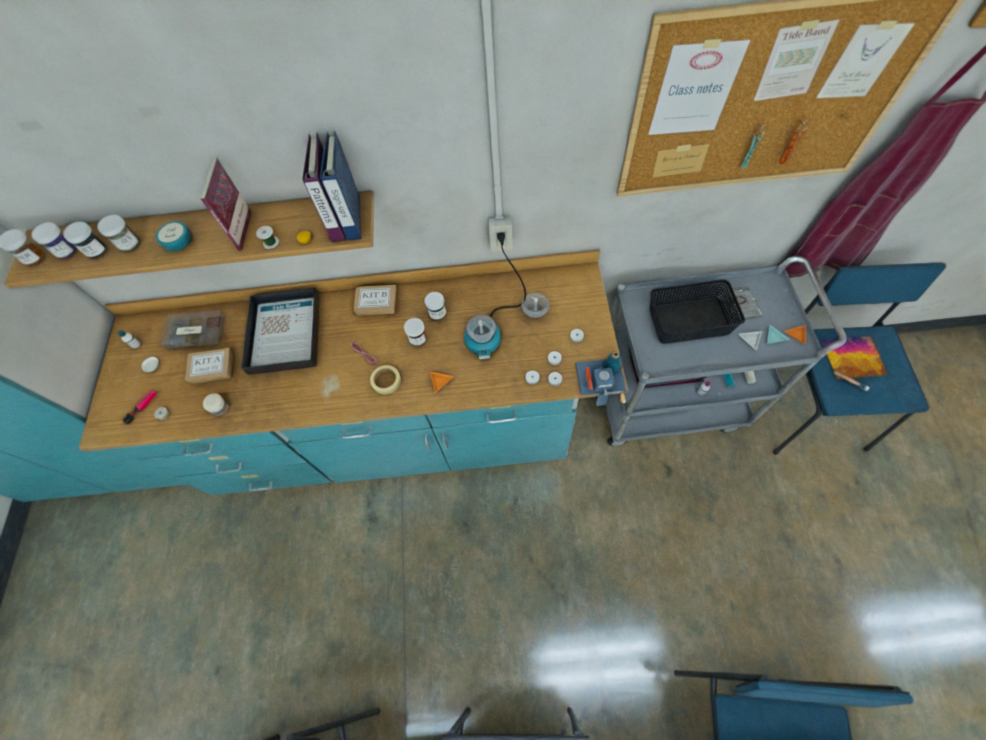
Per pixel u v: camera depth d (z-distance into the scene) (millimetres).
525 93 1352
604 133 1484
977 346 2692
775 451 2483
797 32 1260
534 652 2179
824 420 2560
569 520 2413
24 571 2445
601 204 1730
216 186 1385
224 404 1755
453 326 1882
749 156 1559
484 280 1966
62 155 1384
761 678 1413
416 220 1717
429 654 2197
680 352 1907
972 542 2273
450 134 1440
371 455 2165
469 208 1692
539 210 1728
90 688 2208
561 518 2420
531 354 1812
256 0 1104
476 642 2208
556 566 2327
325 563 2387
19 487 2321
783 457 2489
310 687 2166
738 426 2417
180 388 1829
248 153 1434
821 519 2353
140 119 1316
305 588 2343
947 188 1811
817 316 2524
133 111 1296
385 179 1557
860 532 2318
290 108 1329
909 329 2728
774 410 2598
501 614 2251
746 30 1246
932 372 2641
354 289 1981
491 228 1719
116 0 1079
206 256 1502
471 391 1761
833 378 2153
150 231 1559
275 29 1159
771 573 2264
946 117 1483
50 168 1415
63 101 1256
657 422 2445
